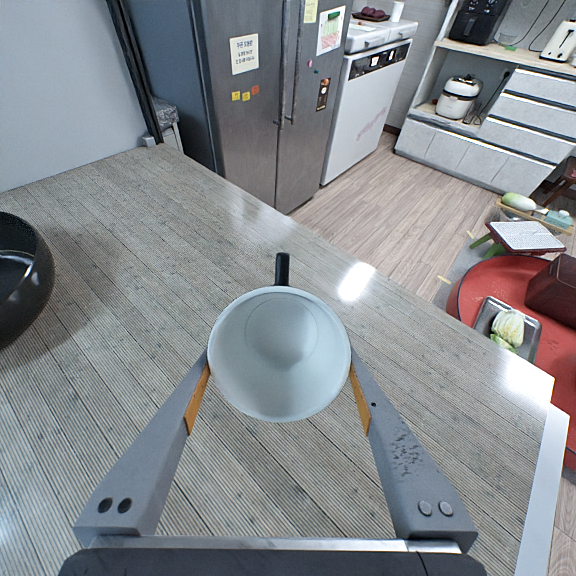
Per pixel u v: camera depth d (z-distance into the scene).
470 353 0.469
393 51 1.842
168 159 0.814
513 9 1.925
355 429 0.384
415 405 0.409
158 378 0.412
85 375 0.408
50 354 0.425
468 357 0.464
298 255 0.593
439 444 0.378
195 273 0.544
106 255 0.560
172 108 0.959
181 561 0.077
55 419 0.369
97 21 0.628
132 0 0.953
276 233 0.634
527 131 1.941
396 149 2.649
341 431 0.381
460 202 2.200
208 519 0.315
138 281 0.523
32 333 0.445
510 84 1.860
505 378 0.444
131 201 0.677
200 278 0.537
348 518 0.323
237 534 0.309
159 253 0.573
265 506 0.325
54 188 0.692
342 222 1.948
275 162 1.451
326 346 0.190
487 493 0.346
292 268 0.568
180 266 0.553
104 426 0.368
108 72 0.694
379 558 0.078
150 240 0.595
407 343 0.474
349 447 0.369
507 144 2.052
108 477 0.102
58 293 0.496
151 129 0.826
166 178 0.750
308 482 0.342
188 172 0.776
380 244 1.824
